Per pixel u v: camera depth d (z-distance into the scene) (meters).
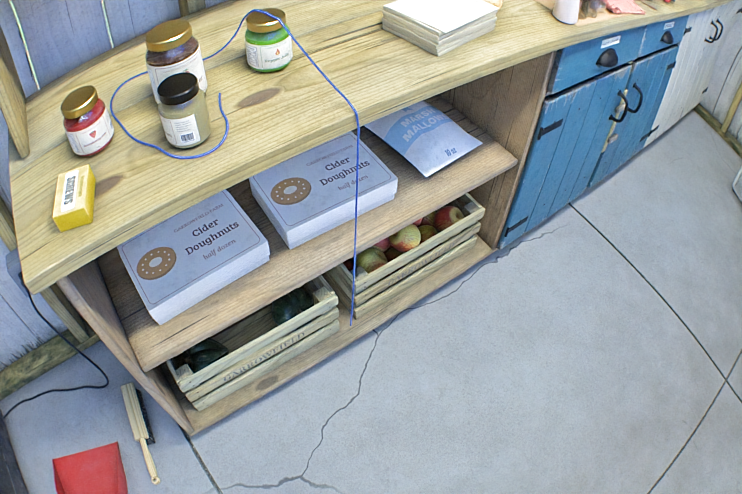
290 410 1.308
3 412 1.216
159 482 1.115
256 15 0.697
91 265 0.906
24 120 0.681
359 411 1.310
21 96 0.704
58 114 0.715
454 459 1.229
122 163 0.636
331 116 0.686
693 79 1.734
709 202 1.792
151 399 1.307
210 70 0.760
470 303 1.506
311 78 0.740
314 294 1.200
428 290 1.408
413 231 1.272
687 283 1.543
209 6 0.996
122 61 0.797
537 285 1.544
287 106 0.699
